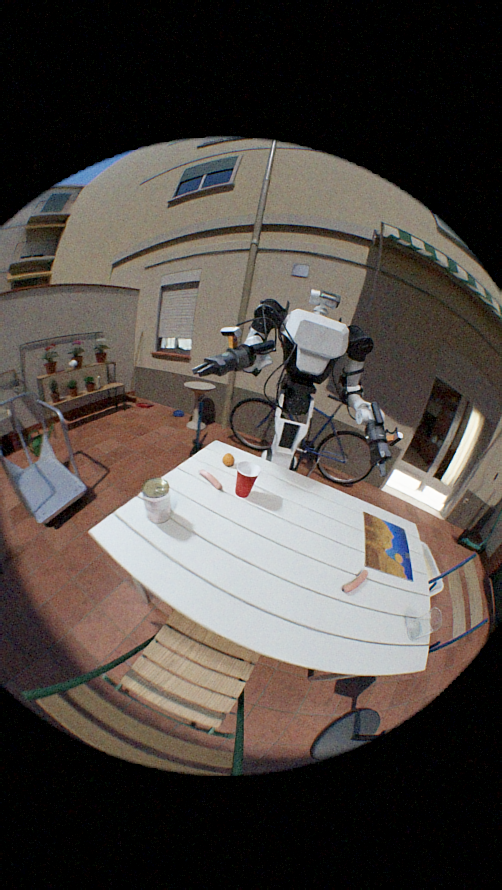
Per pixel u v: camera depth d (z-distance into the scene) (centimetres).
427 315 93.3
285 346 72.7
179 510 56.8
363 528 58.1
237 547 48.9
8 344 111.9
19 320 108.8
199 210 129.2
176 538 48.5
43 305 128.1
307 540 52.9
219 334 229.5
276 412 90.0
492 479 88.4
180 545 46.9
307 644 27.0
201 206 123.2
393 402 162.7
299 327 61.4
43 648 34.6
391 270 89.9
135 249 200.4
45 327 150.1
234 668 36.2
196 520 54.7
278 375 219.7
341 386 83.8
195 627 47.5
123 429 239.6
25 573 66.6
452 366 101.3
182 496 61.9
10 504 101.5
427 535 137.6
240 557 46.6
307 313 59.2
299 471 215.8
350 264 112.9
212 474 73.8
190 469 74.4
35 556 79.9
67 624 55.6
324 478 211.0
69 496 113.4
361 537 54.5
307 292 156.3
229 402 258.0
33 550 82.5
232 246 157.2
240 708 24.1
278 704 37.9
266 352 61.2
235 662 38.1
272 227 123.0
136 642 62.5
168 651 38.6
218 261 176.4
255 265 162.7
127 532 46.7
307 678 50.3
